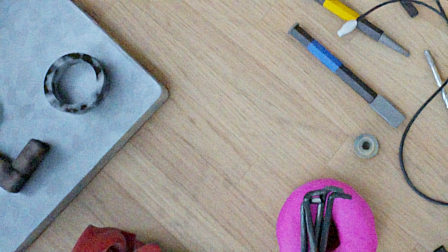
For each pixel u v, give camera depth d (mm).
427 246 685
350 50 757
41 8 793
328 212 622
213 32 774
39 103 755
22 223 713
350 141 724
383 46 756
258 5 781
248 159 724
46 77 742
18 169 709
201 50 767
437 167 710
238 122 738
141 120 724
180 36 774
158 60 766
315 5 777
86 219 713
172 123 741
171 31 777
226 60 762
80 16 786
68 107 730
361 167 714
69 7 791
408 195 702
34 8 793
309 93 744
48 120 748
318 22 770
